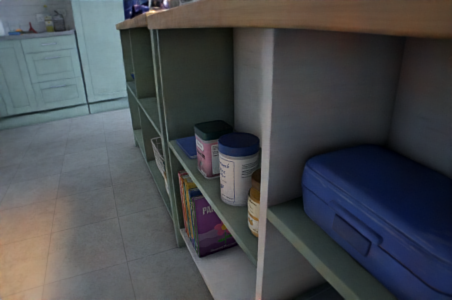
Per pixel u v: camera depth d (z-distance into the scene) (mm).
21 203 1461
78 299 924
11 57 2405
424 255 196
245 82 835
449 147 343
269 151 336
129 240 1216
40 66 2545
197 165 734
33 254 1114
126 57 1878
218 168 668
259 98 782
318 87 330
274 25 241
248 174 544
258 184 437
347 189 272
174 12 503
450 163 346
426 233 204
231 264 880
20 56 2430
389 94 395
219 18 337
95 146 2184
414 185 268
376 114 398
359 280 254
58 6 2848
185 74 828
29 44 2426
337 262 277
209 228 874
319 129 357
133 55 1361
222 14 327
